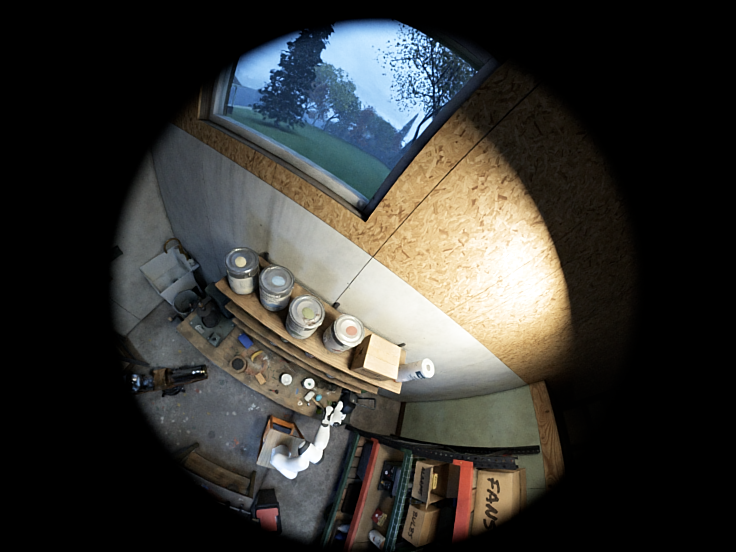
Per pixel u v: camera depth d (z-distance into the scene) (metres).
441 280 0.640
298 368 1.433
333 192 0.559
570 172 0.222
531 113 0.177
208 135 0.346
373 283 0.749
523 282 0.524
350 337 0.698
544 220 0.351
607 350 0.567
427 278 0.653
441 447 1.398
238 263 0.538
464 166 0.348
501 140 0.262
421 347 1.042
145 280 0.818
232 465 0.804
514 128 0.225
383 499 0.866
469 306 0.693
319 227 0.612
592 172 0.180
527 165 0.276
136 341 0.712
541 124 0.183
